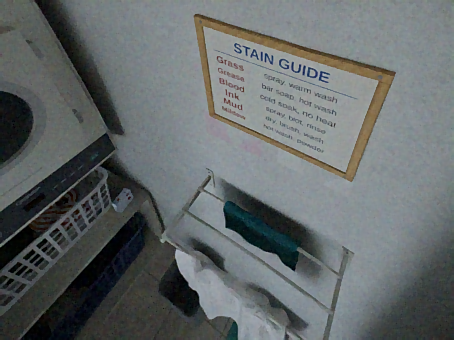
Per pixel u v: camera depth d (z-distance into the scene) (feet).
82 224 4.941
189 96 3.011
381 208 2.497
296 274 4.245
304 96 2.152
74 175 3.964
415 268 2.731
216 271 3.029
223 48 2.291
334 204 2.813
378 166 2.231
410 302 3.086
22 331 4.331
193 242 6.085
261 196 3.494
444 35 1.495
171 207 5.531
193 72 2.727
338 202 2.761
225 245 5.180
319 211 3.021
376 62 1.739
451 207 2.120
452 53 1.526
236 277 5.859
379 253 2.890
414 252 2.610
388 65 1.715
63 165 3.778
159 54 2.831
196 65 2.640
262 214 3.756
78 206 4.656
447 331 3.026
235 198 3.904
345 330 4.368
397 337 3.639
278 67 2.113
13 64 2.855
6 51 2.783
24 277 4.728
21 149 3.198
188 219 5.429
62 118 3.405
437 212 2.211
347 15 1.660
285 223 3.566
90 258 4.845
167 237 3.284
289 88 2.181
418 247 2.546
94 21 3.048
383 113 1.926
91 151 4.041
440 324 3.023
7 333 4.335
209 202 4.456
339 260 3.341
